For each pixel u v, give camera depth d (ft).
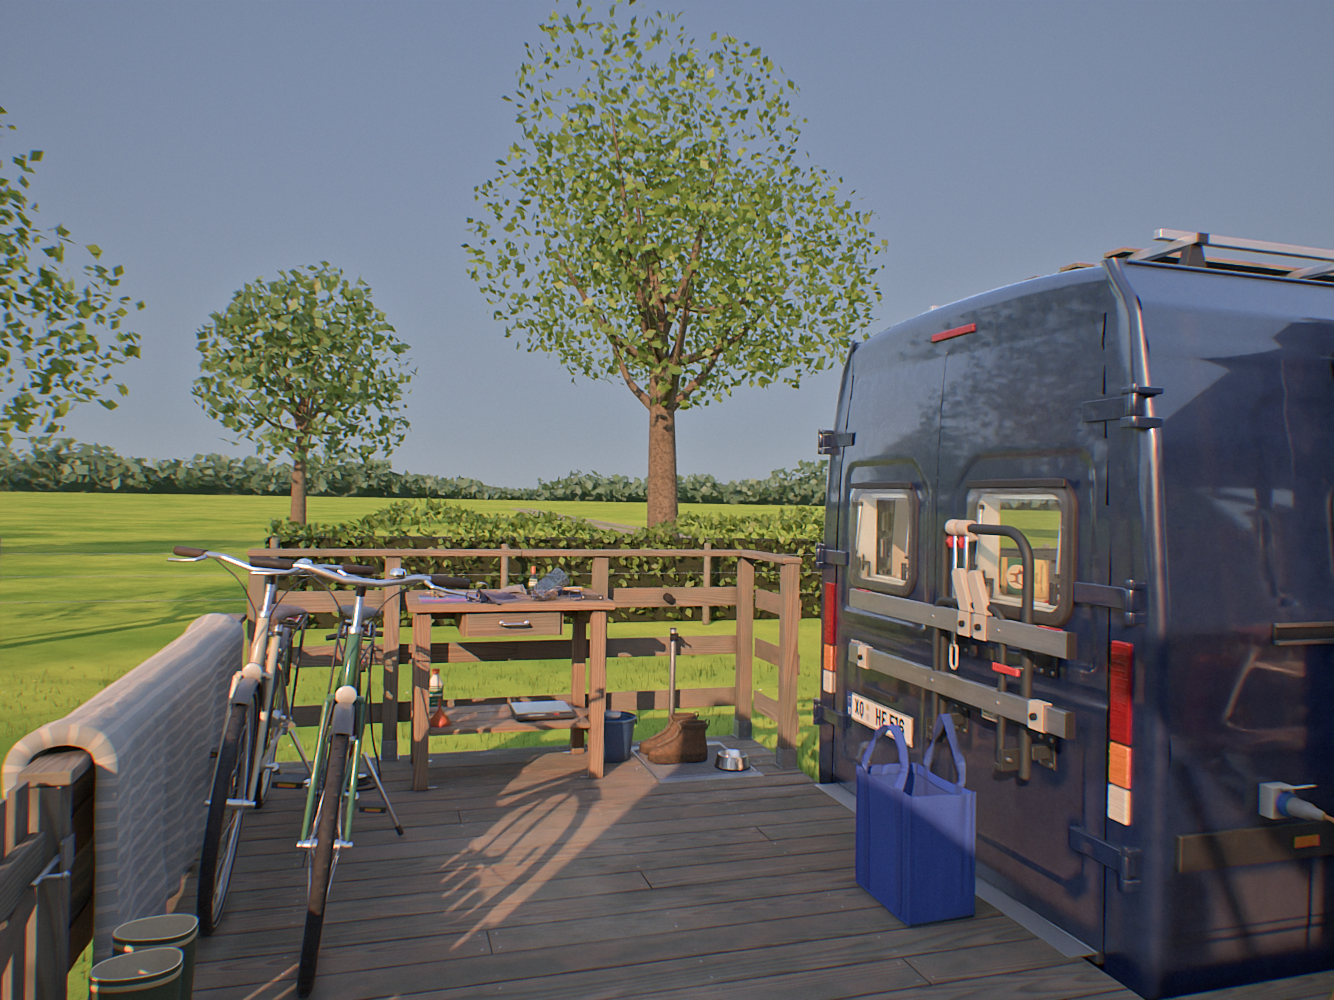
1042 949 8.682
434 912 9.222
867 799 9.920
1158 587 8.093
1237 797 8.284
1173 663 8.065
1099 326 8.886
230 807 8.869
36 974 6.065
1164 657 8.055
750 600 16.169
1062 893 9.074
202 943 8.485
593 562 15.494
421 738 12.949
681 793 13.060
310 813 8.017
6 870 5.388
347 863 10.394
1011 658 9.849
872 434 12.817
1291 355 8.859
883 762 12.321
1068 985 8.038
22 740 6.347
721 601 16.254
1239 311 8.805
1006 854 9.863
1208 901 8.196
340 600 14.424
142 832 7.590
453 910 9.276
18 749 6.339
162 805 8.157
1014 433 9.910
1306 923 8.538
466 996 7.679
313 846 7.848
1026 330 9.909
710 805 12.575
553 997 7.690
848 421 13.554
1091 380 8.913
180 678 8.935
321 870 6.859
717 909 9.398
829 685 13.767
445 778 13.541
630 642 15.777
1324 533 8.689
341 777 7.232
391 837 11.186
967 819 9.290
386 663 14.407
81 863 7.608
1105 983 8.084
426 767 12.969
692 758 14.516
